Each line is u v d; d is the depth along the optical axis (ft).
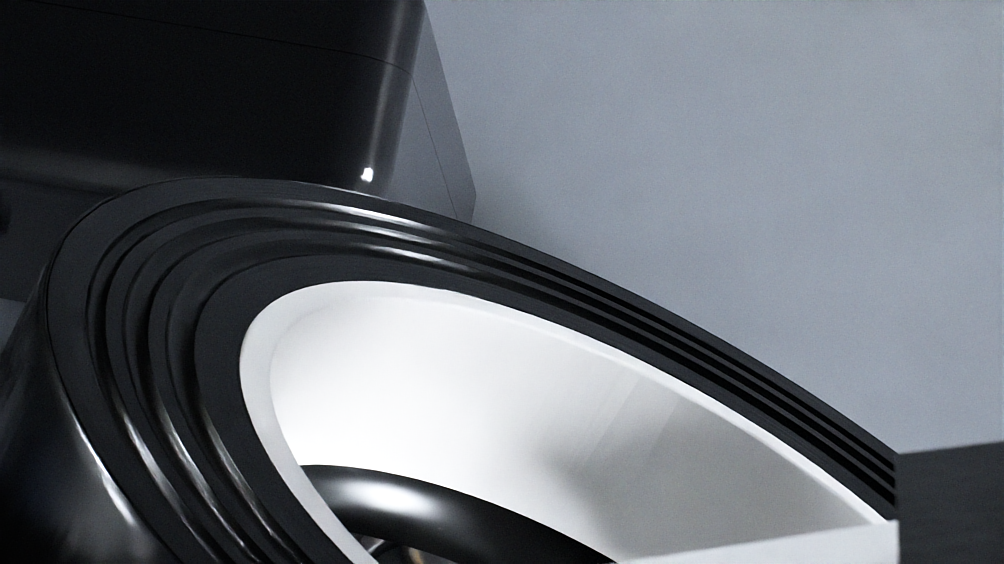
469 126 1.002
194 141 0.714
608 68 1.004
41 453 0.380
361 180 0.714
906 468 0.190
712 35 1.005
